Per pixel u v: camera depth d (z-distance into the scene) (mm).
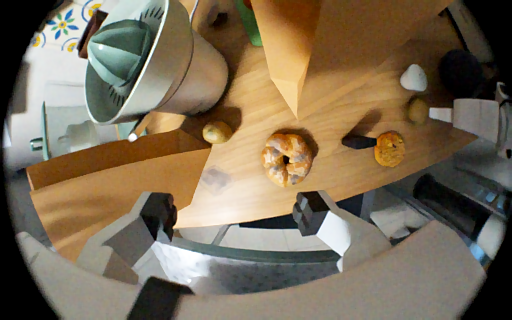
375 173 245
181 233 1503
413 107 183
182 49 111
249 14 219
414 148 217
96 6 113
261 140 273
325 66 71
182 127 298
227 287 416
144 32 97
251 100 262
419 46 165
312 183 272
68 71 210
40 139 81
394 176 237
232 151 287
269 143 250
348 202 854
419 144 213
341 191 264
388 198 1024
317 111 246
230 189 304
